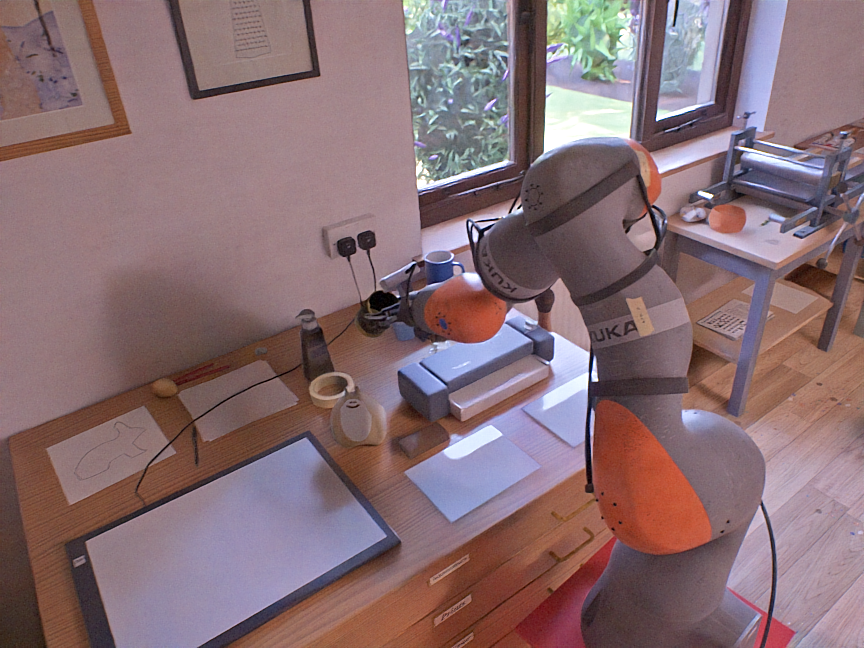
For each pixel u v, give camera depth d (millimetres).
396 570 1051
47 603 1026
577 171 814
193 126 1389
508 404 1398
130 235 1401
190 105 1368
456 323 1151
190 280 1523
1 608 1562
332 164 1623
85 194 1315
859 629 1789
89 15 1180
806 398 2655
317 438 1337
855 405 2601
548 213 823
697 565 896
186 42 1298
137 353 1516
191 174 1427
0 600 1552
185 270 1506
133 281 1444
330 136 1589
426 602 1123
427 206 2052
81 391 1472
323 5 1450
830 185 2300
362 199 1717
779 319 2724
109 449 1337
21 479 1274
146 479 1258
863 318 2962
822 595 1888
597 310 848
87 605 1006
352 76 1560
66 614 1007
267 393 1473
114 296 1432
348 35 1513
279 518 1141
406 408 1405
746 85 2764
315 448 1293
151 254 1444
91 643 949
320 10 1451
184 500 1189
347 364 1559
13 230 1263
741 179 2541
